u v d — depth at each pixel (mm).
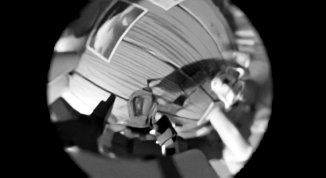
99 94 143
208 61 136
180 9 65
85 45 66
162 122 87
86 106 158
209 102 228
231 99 97
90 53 83
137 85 148
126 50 105
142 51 112
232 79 101
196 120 293
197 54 126
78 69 87
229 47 111
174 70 141
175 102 209
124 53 107
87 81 114
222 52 123
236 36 224
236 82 88
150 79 145
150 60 124
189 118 271
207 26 85
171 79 152
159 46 111
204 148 1755
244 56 77
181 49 118
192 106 217
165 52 119
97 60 98
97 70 110
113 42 89
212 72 155
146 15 71
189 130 358
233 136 102
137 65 125
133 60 118
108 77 125
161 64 131
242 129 861
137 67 127
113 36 82
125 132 68
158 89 161
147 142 1719
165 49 116
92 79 117
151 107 94
